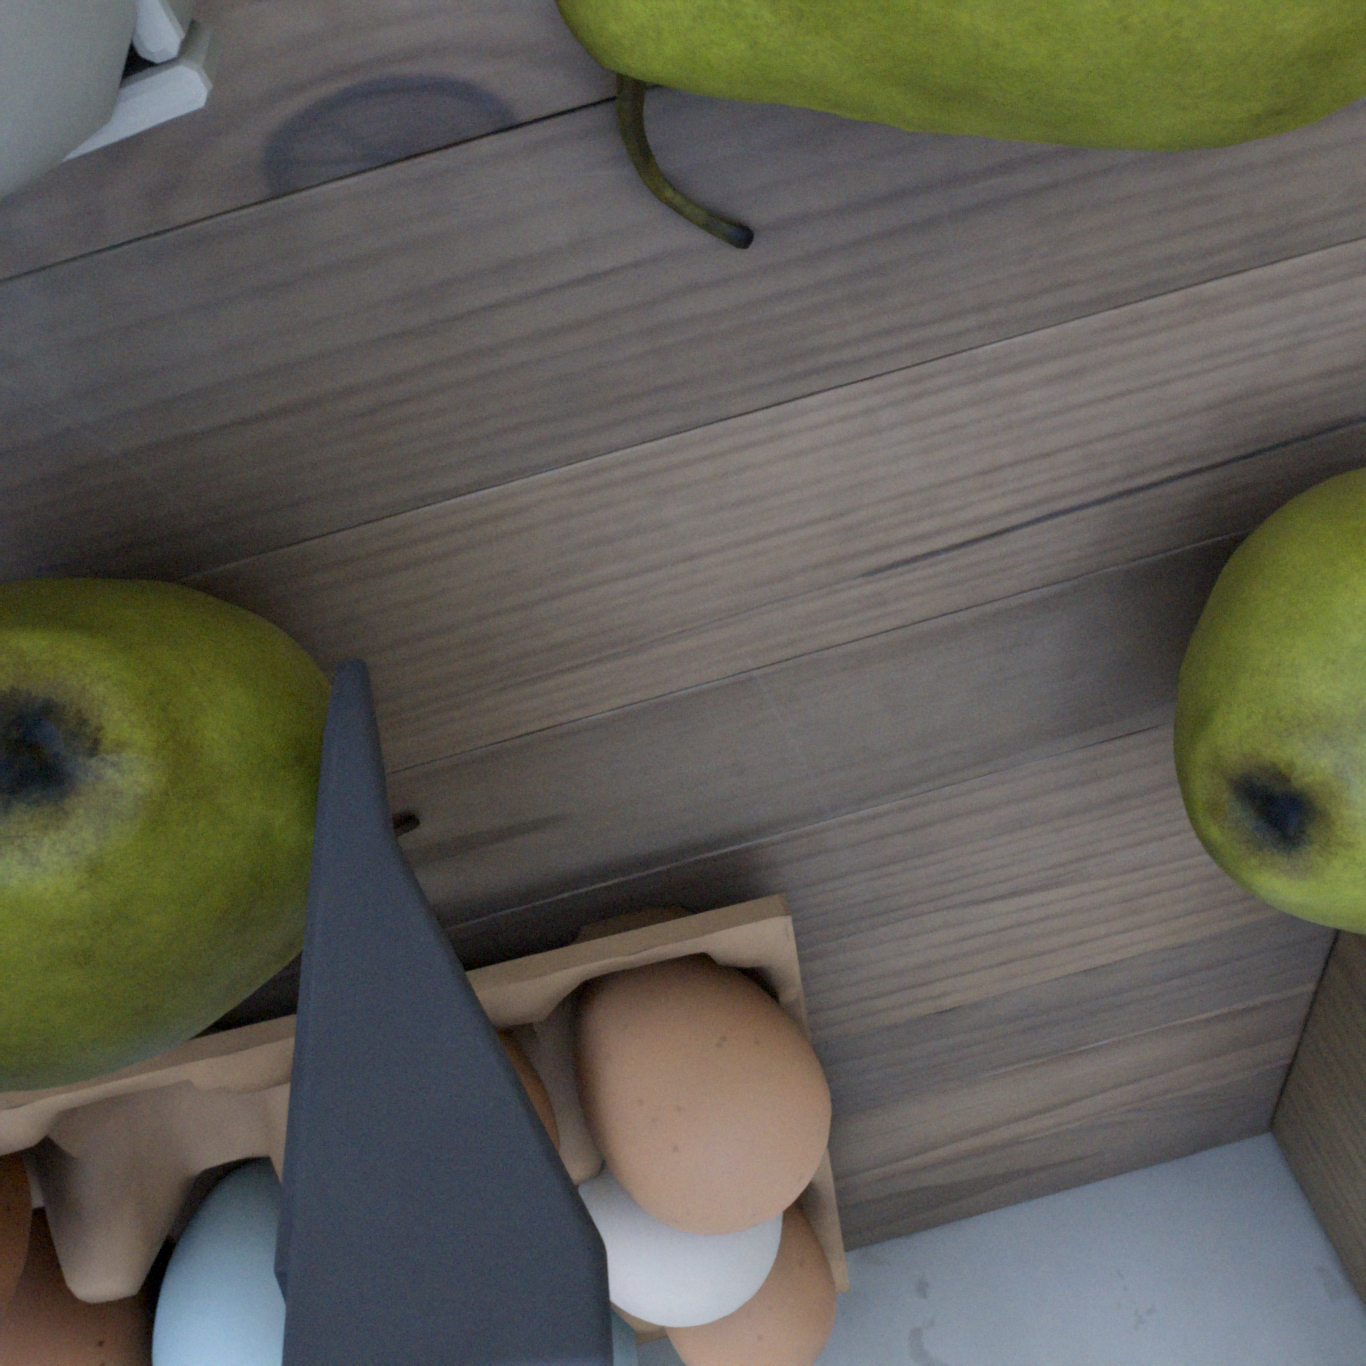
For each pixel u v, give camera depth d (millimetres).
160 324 143
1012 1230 392
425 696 192
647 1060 213
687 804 223
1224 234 161
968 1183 374
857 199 149
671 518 177
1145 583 205
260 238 138
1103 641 213
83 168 130
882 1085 316
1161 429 183
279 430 156
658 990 222
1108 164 152
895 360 166
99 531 161
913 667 209
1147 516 194
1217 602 174
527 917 237
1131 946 290
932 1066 314
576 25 110
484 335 152
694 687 202
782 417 169
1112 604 207
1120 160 151
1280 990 322
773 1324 279
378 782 119
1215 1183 389
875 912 259
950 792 235
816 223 150
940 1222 393
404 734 197
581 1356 77
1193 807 172
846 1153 342
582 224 144
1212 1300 367
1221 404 181
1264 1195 383
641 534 178
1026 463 182
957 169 148
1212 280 167
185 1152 255
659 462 170
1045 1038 315
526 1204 85
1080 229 157
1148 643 216
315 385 152
